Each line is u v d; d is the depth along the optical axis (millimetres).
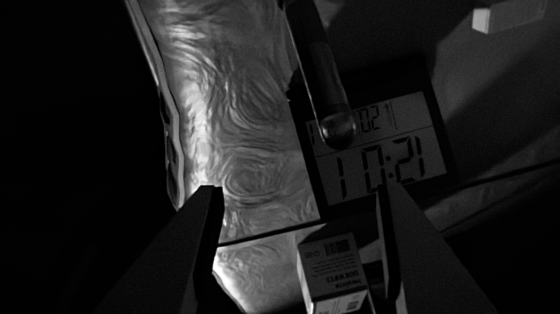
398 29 330
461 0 316
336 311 664
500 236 812
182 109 365
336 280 605
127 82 1840
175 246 129
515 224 773
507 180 594
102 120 1993
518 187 631
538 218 778
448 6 319
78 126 1990
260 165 441
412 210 137
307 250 619
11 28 1503
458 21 334
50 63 1671
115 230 1743
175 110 369
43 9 1475
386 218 136
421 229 130
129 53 1719
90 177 2323
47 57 1644
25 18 1486
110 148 2164
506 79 408
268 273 697
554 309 2546
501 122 472
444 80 391
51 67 1687
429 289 113
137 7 282
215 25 293
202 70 323
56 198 2416
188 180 450
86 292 1673
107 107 1933
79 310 1654
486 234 780
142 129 2100
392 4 308
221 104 358
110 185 2419
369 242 677
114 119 2004
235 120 377
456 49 360
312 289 602
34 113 1864
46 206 2460
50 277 1691
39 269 3100
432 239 127
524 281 2666
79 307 1656
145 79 1848
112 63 1741
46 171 2205
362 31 324
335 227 603
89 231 1743
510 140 509
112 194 1785
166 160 540
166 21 286
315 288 603
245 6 285
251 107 368
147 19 290
